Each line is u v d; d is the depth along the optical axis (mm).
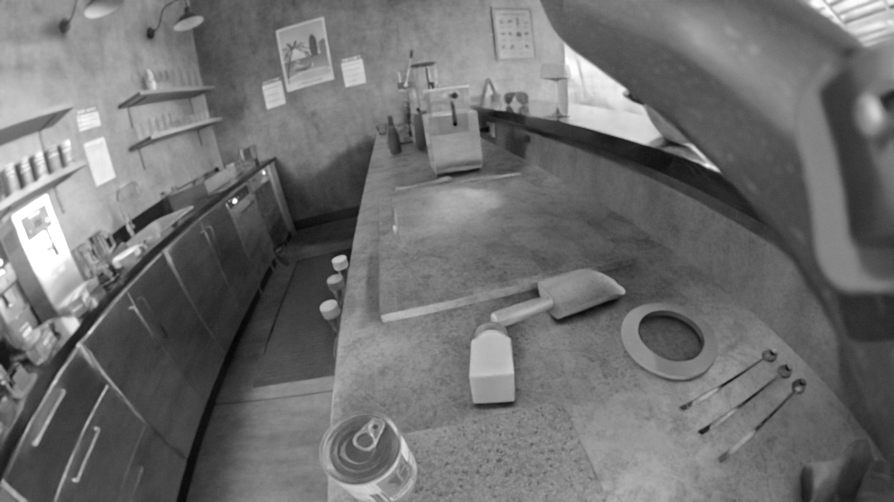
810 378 234
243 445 1183
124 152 1369
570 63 2970
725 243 405
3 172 348
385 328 468
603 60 63
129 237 1423
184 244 1344
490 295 491
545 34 2816
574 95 3170
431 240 663
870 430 120
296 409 1374
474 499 243
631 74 54
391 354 421
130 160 1440
